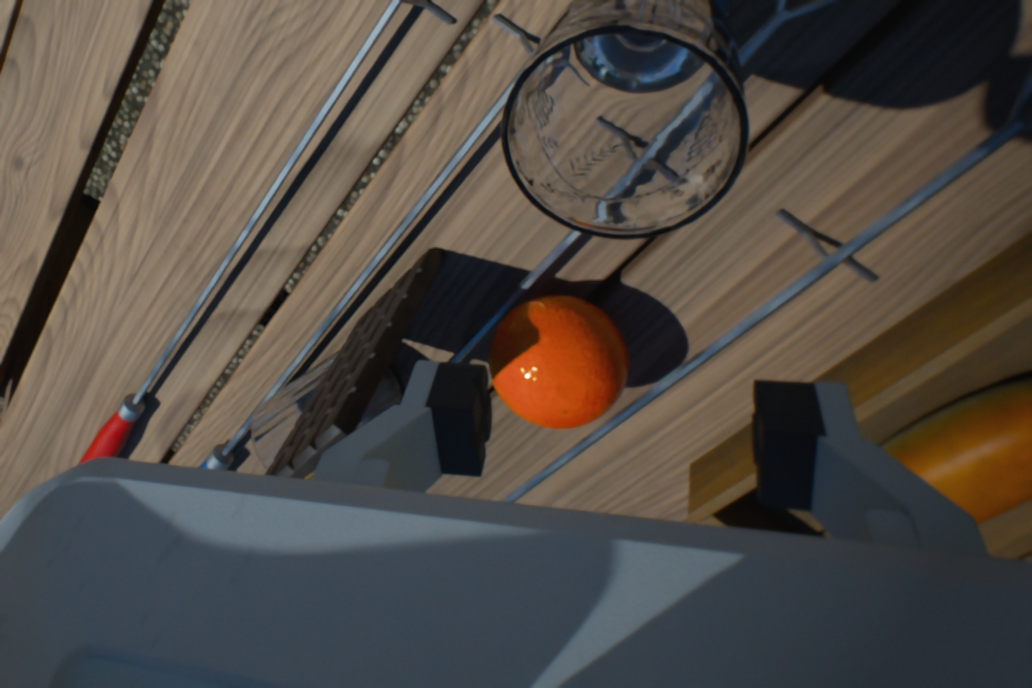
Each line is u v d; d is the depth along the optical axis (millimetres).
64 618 134
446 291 565
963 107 404
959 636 105
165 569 139
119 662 128
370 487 147
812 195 448
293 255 599
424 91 1321
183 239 631
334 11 501
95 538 147
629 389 546
